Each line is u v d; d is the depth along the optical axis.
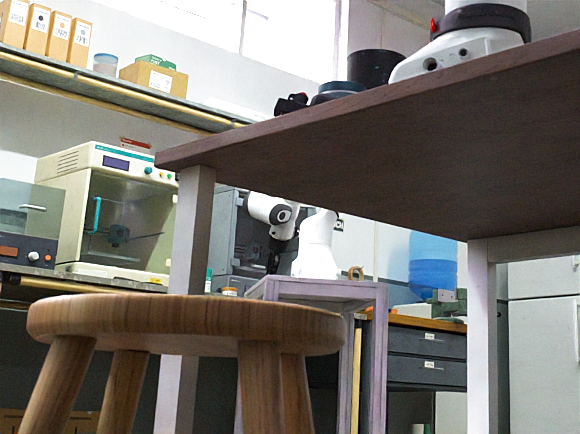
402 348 3.974
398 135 1.231
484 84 1.039
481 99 1.087
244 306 0.769
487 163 1.350
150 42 4.271
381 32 5.477
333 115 1.167
